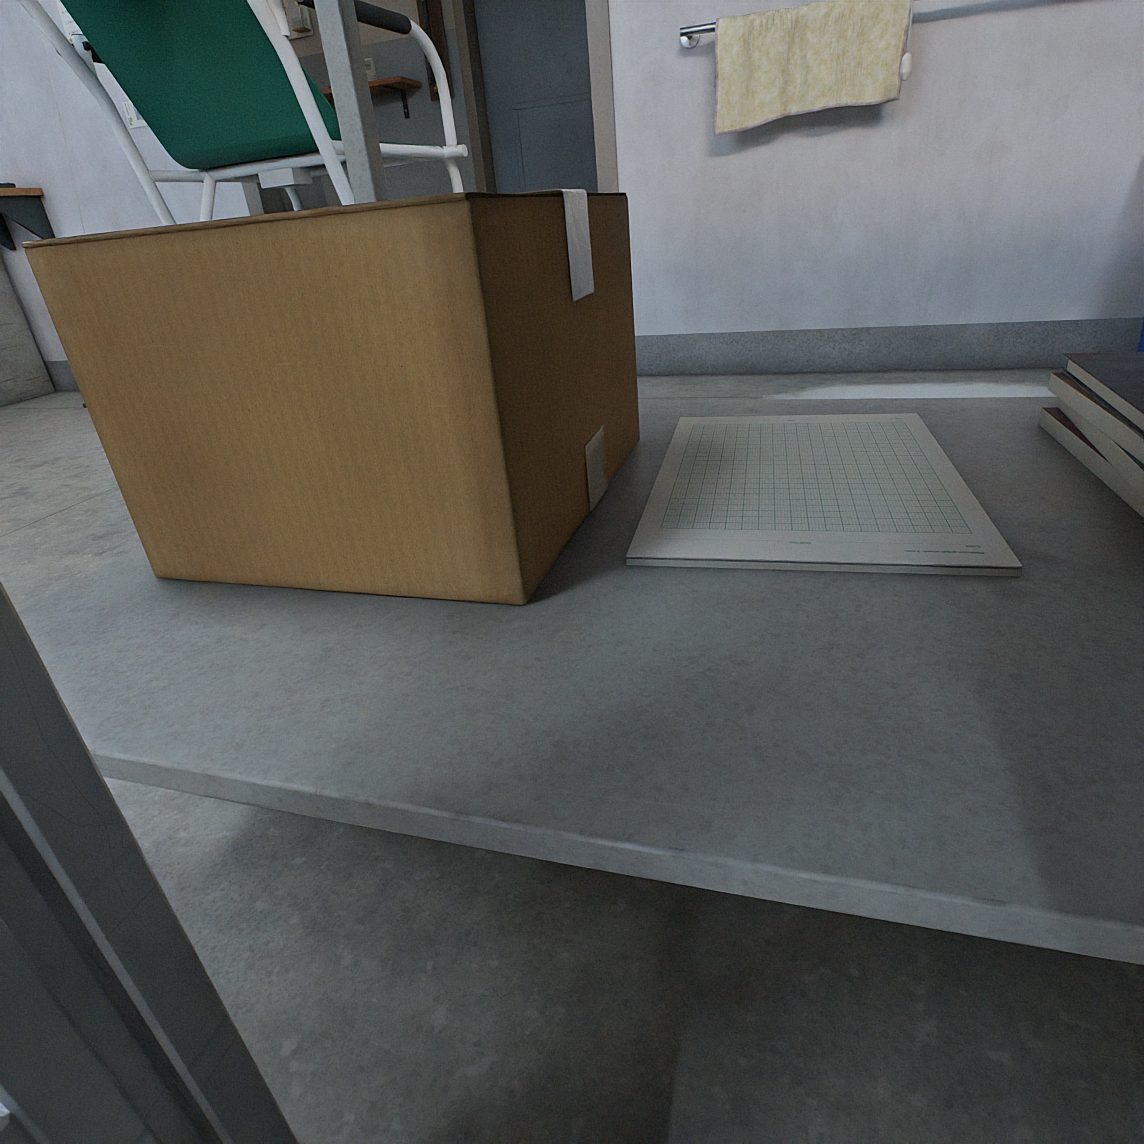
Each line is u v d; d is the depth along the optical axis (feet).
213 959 1.397
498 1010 1.262
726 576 1.283
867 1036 1.170
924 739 0.864
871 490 1.536
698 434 2.010
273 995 1.320
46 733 0.500
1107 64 4.258
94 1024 0.586
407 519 1.223
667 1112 1.095
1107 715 0.873
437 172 10.813
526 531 1.223
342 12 2.118
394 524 1.235
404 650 1.149
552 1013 1.249
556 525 1.377
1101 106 4.356
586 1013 1.244
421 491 1.188
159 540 1.422
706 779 0.836
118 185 6.476
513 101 10.407
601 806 0.812
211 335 1.162
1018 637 1.037
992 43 4.365
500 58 10.196
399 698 1.032
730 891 0.748
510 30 10.000
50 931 0.546
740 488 1.611
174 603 1.370
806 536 1.358
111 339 1.224
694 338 5.687
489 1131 1.092
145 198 6.461
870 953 1.298
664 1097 1.114
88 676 1.155
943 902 0.674
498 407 1.085
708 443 1.928
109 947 0.557
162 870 1.611
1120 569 1.187
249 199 6.173
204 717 1.028
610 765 0.871
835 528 1.379
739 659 1.049
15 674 0.477
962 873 0.691
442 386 1.089
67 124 6.337
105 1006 0.595
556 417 1.341
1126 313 4.808
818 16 4.359
